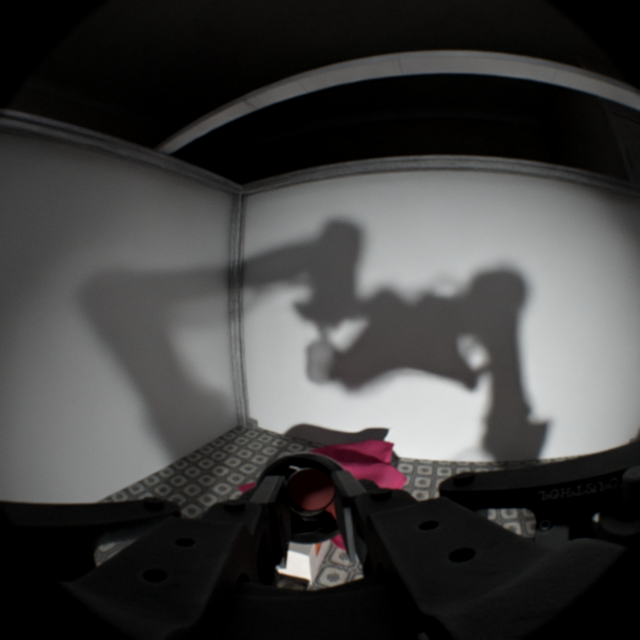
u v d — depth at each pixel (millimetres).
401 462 574
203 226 616
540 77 165
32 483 166
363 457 510
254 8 479
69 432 276
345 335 635
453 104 1080
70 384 298
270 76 949
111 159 335
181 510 356
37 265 235
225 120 363
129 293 434
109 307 390
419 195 542
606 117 370
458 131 1162
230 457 581
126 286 426
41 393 236
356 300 619
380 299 598
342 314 635
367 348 617
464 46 607
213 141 1556
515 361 483
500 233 479
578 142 633
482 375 516
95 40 326
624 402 335
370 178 582
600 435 366
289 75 956
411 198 550
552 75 149
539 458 448
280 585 228
